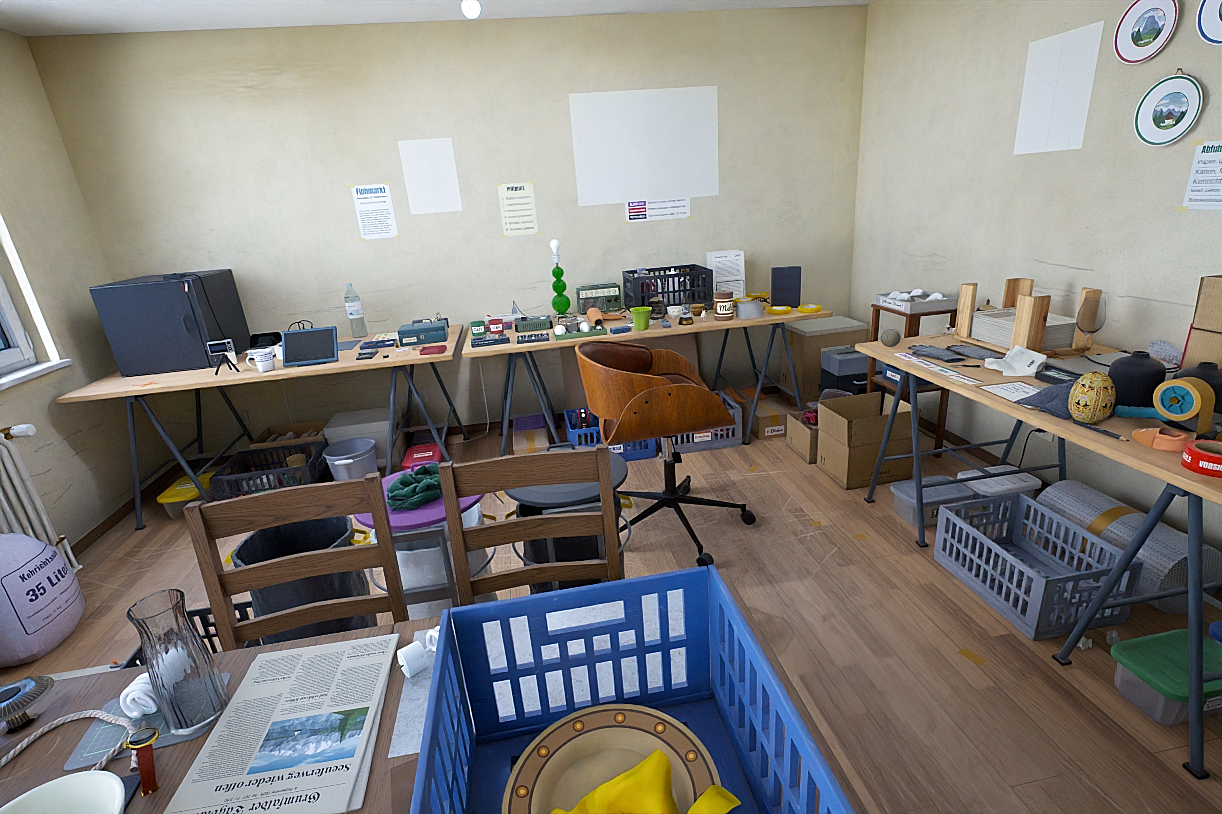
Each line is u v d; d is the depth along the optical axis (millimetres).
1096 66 2259
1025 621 1920
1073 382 1802
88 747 859
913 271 3449
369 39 3192
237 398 3684
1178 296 2078
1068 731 1594
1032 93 2539
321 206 3415
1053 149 2475
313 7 2863
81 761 837
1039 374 1990
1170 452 1457
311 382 3727
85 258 3168
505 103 3400
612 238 3747
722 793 623
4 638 2061
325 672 951
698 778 686
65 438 2880
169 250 3359
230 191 3315
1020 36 2564
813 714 1704
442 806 565
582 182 3606
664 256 3839
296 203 3389
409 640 1025
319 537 1929
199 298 2988
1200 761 1445
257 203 3356
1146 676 1578
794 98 3655
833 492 2889
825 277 4072
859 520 2639
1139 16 2082
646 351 2650
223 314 3208
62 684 987
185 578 2602
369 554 1352
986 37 2739
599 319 3283
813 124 3725
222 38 3084
